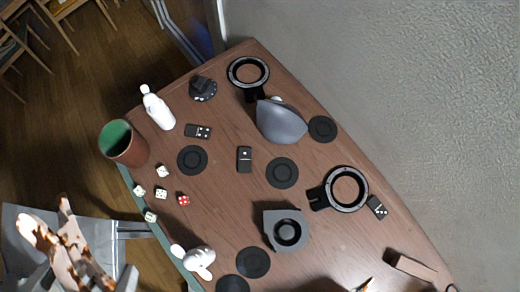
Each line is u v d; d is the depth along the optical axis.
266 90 0.504
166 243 0.403
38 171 1.228
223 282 0.378
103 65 1.501
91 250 0.383
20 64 1.572
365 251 0.398
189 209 0.423
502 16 0.112
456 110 0.222
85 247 0.102
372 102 0.357
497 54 0.139
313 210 0.419
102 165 1.257
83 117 1.361
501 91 0.154
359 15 0.268
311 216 0.422
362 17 0.266
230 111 0.487
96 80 1.457
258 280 0.383
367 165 0.453
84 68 1.499
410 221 0.415
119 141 0.431
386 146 0.389
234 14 0.560
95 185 1.217
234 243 0.405
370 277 0.381
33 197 1.166
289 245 0.394
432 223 0.372
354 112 0.416
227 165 0.451
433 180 0.320
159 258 1.102
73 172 1.237
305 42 0.408
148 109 0.392
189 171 0.445
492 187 0.213
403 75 0.270
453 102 0.221
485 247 0.255
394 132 0.350
